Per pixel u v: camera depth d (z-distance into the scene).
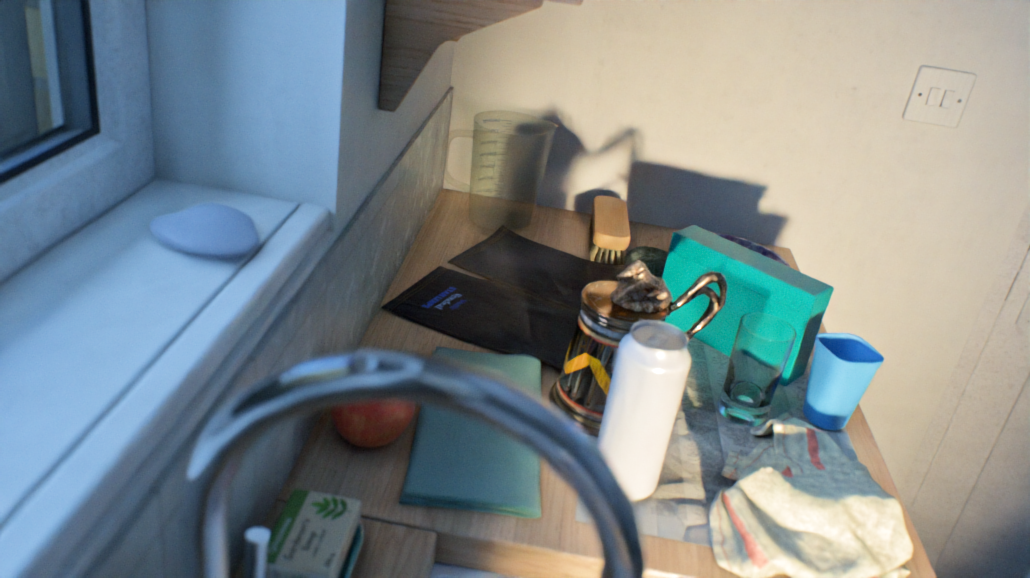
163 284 0.649
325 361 0.388
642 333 0.779
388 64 0.896
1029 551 1.699
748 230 1.461
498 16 0.860
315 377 0.383
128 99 0.751
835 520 0.775
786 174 1.410
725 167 1.418
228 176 0.820
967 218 1.404
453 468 0.820
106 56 0.726
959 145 1.355
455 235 1.322
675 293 1.135
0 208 0.611
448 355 0.994
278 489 0.766
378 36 0.871
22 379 0.525
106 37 0.719
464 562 0.771
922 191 1.394
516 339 1.063
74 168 0.692
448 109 1.394
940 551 1.705
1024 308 1.454
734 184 1.428
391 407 0.811
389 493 0.791
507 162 1.462
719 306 0.920
